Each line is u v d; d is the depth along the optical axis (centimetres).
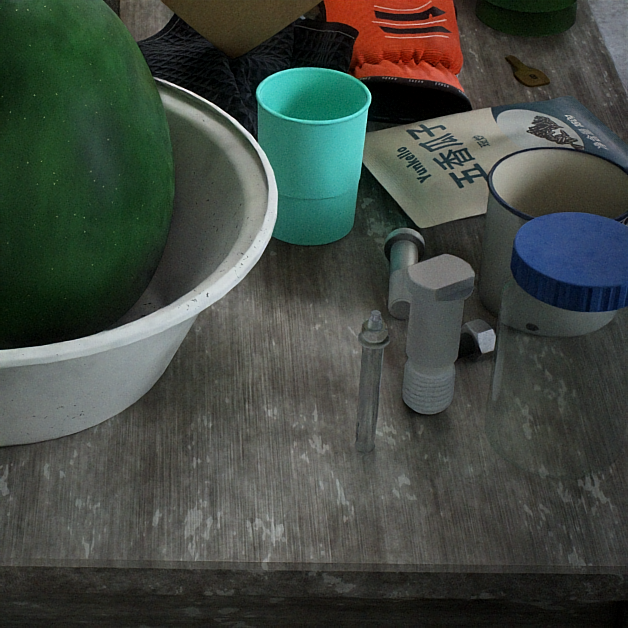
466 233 123.7
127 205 103.3
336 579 97.2
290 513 100.3
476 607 105.4
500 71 143.2
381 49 136.9
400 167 126.9
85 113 101.9
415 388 106.3
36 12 103.0
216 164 113.4
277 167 119.9
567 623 105.8
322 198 120.3
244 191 108.9
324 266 120.5
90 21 104.9
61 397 101.0
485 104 138.7
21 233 101.5
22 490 102.1
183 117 116.5
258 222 105.5
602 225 100.2
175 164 116.8
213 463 103.9
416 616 105.9
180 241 115.7
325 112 124.2
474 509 100.4
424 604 105.4
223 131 114.4
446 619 106.0
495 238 112.9
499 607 105.3
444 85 133.1
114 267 103.7
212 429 106.4
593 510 100.2
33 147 100.8
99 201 102.1
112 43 105.4
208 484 102.4
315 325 115.0
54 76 101.5
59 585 98.1
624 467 103.2
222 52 137.2
